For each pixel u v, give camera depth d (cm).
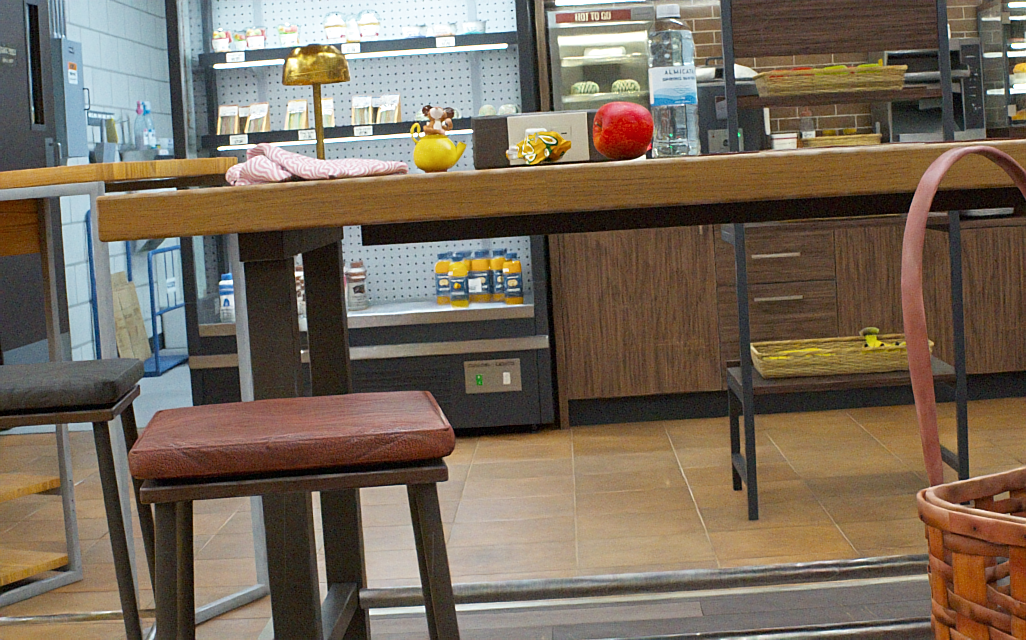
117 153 972.4
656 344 633.2
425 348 621.6
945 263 628.9
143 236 228.6
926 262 629.0
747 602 370.8
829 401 639.5
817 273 630.1
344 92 681.5
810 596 371.8
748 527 446.5
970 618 175.2
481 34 644.4
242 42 664.9
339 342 293.5
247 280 238.7
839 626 250.0
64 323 803.0
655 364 633.7
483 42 644.6
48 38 798.3
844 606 361.2
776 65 687.0
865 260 629.4
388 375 624.6
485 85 680.2
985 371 631.5
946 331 630.7
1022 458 513.8
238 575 426.6
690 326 632.4
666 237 630.2
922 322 183.9
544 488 520.6
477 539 453.8
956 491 186.4
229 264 687.3
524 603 382.6
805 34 446.1
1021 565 169.7
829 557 406.6
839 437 576.8
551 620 367.1
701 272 630.9
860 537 425.2
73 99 845.5
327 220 227.9
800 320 631.5
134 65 1022.0
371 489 536.4
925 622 249.3
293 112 655.0
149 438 193.1
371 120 648.9
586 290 632.2
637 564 413.7
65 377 263.2
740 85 647.6
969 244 628.2
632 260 631.1
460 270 635.3
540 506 493.1
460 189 227.2
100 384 260.9
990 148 192.3
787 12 445.8
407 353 621.9
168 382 870.2
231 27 680.4
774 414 638.0
